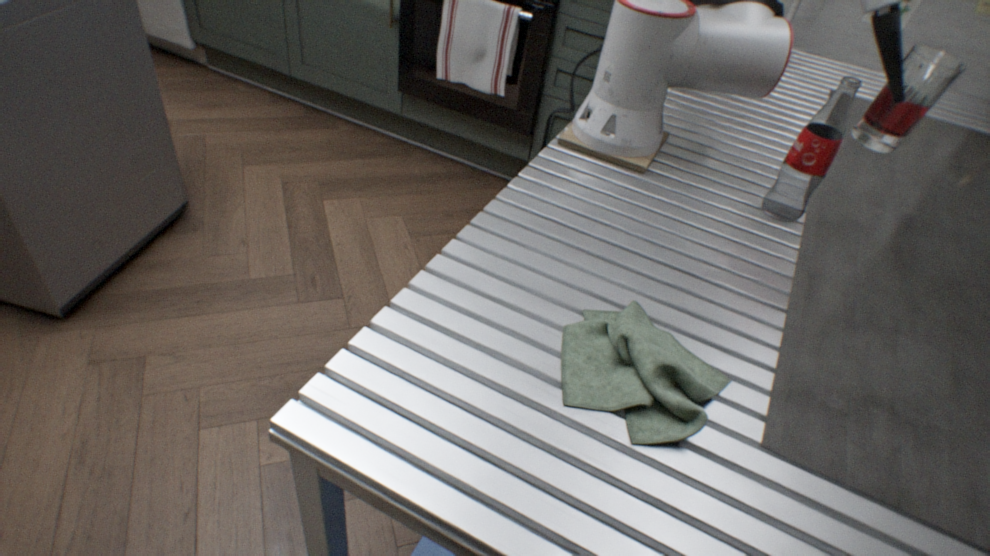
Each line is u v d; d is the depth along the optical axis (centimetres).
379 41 239.3
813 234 86.6
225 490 139.3
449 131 247.7
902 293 78.4
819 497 54.1
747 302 73.5
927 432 61.2
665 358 59.4
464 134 245.1
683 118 111.2
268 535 132.8
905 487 55.8
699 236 82.9
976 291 80.7
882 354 69.2
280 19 255.0
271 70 283.0
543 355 63.0
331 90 272.9
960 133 121.2
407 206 232.1
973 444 60.7
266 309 183.2
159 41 308.3
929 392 65.5
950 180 104.8
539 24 200.5
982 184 105.1
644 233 81.9
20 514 130.0
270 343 173.5
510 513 50.2
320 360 171.0
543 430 56.0
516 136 234.2
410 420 56.5
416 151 263.8
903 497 55.0
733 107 117.8
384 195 235.8
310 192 231.5
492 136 239.3
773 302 74.0
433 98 237.0
